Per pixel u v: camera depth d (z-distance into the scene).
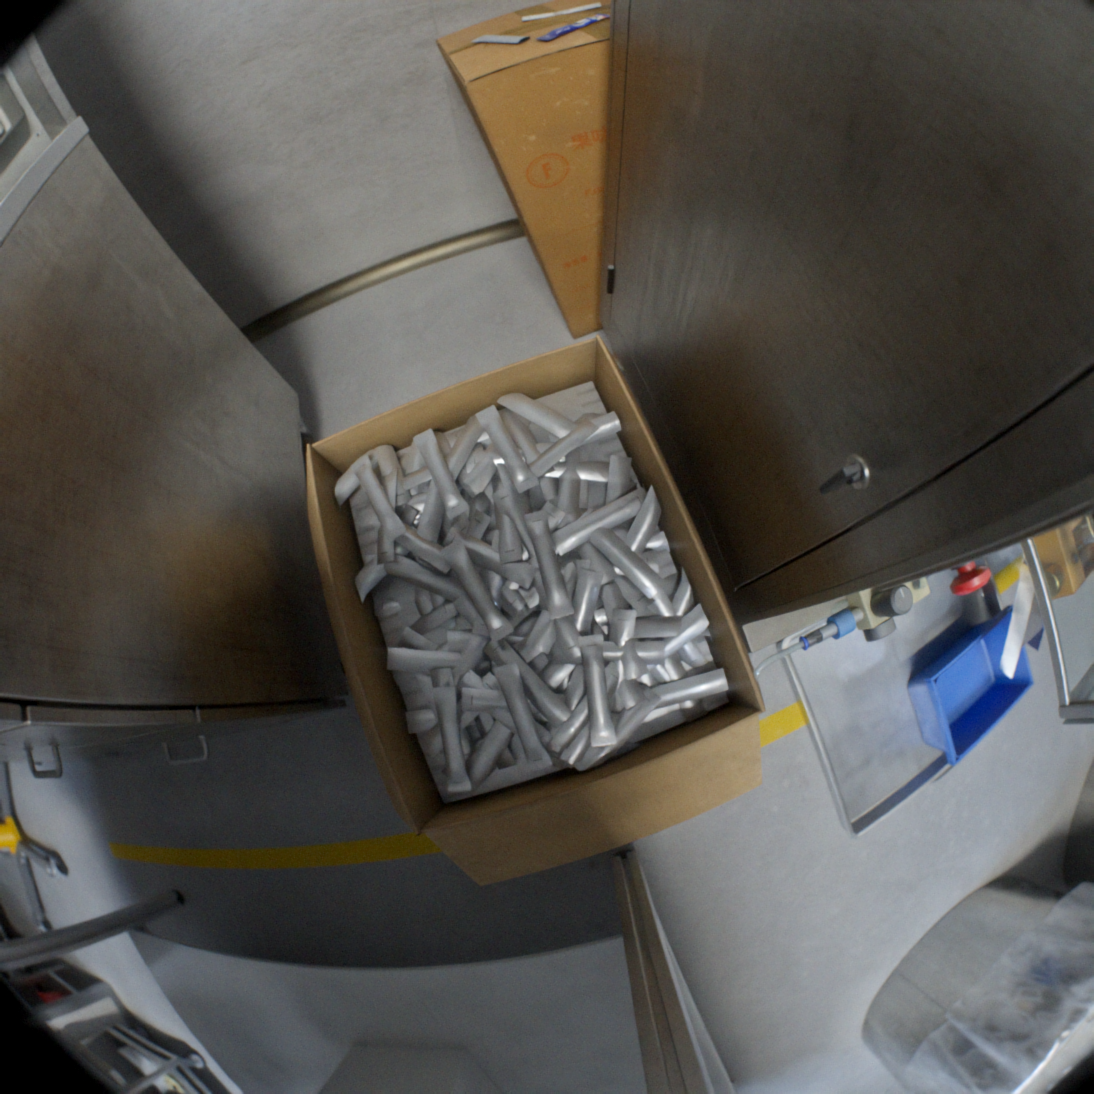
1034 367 0.140
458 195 0.937
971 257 0.150
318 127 0.611
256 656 0.477
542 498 0.604
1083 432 0.122
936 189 0.147
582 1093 0.373
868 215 0.203
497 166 0.636
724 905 0.687
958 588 0.300
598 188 0.621
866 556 0.338
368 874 0.702
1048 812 0.659
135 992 0.425
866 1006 0.555
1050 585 0.419
